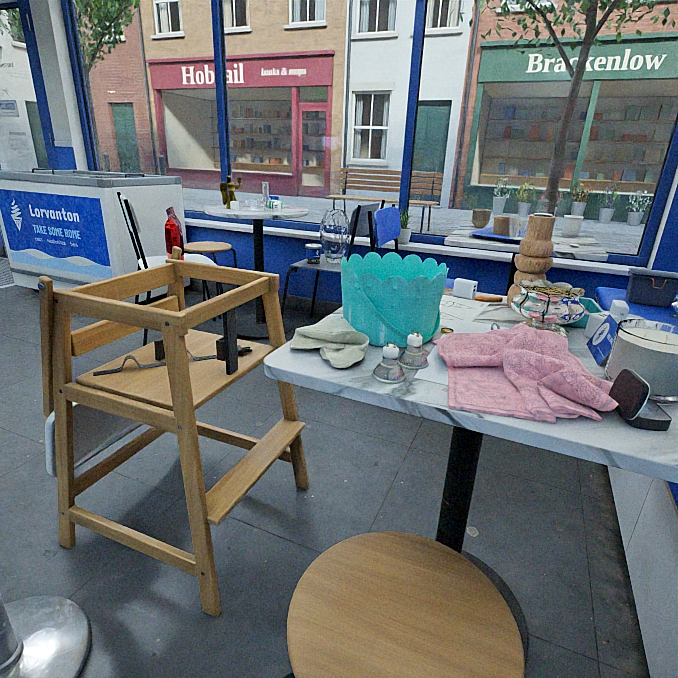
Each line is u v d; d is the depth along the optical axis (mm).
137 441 1378
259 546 1271
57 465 1154
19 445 1655
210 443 1711
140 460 1602
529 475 1606
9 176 2936
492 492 1516
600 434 533
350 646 572
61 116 3521
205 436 1579
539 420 555
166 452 1650
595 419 558
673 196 2165
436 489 1519
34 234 3029
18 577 1151
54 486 1463
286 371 662
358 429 1837
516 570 1228
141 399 999
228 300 1040
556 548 1304
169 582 1154
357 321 759
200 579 1054
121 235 2814
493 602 637
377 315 725
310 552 1258
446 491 948
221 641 1020
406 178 2730
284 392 1346
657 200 2275
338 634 586
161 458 1616
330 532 1328
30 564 1188
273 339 1277
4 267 4002
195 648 1003
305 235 2975
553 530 1368
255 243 2647
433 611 622
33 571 1169
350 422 1883
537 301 794
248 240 3213
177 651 996
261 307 2797
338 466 1612
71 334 1041
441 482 1553
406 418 1929
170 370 916
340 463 1629
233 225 3216
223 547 1263
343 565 685
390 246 2768
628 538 1179
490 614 620
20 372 2185
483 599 641
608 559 1275
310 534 1318
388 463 1639
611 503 1488
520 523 1390
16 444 1660
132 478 1513
